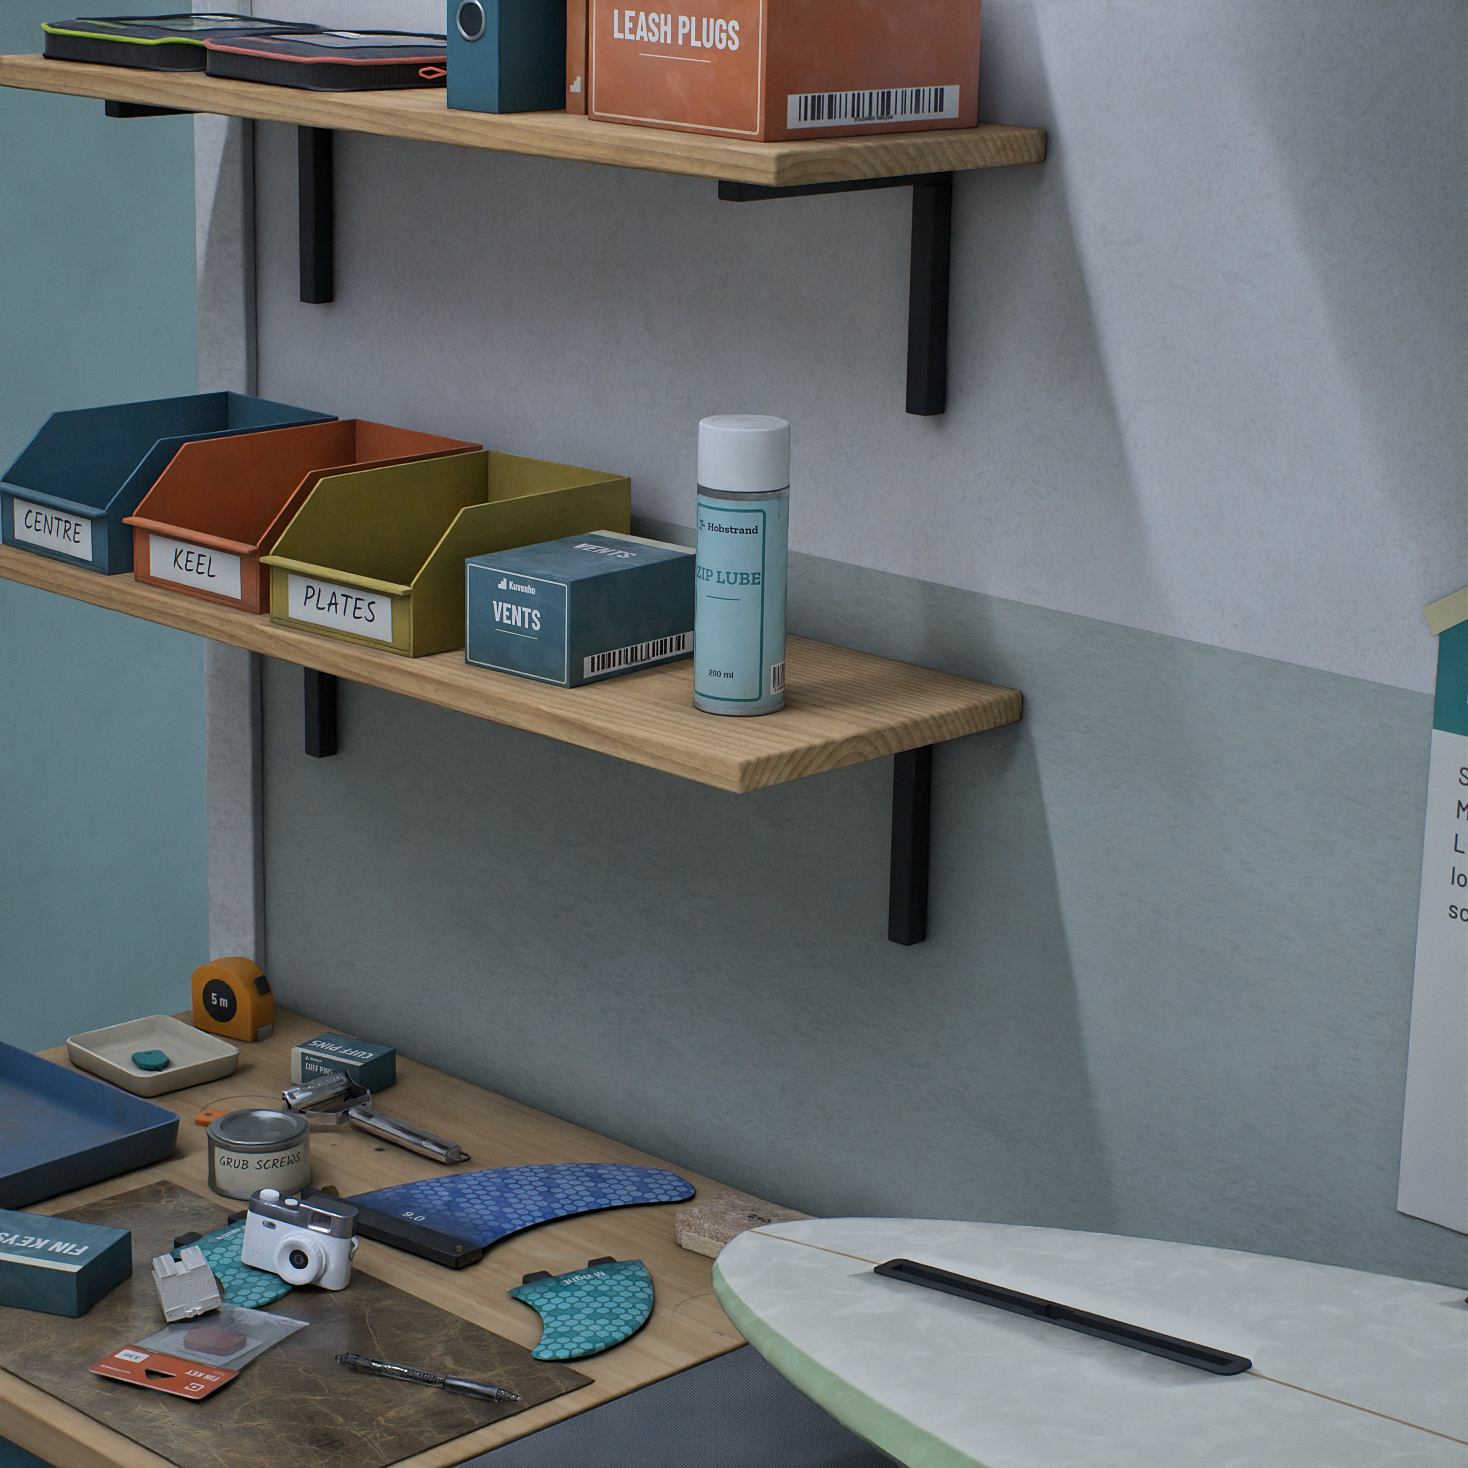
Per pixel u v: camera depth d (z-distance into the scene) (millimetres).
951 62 2298
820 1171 2655
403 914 2957
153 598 2654
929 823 2512
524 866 2836
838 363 2502
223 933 3119
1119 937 2409
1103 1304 2077
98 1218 2624
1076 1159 2471
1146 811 2373
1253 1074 2347
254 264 2946
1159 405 2307
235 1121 2706
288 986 3088
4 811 4084
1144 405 2316
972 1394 1953
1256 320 2242
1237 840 2323
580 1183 2694
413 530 2662
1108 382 2334
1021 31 2335
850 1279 2138
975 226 2391
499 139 2327
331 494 2593
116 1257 2499
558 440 2722
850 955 2594
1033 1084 2488
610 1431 2309
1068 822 2423
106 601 2697
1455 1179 2244
